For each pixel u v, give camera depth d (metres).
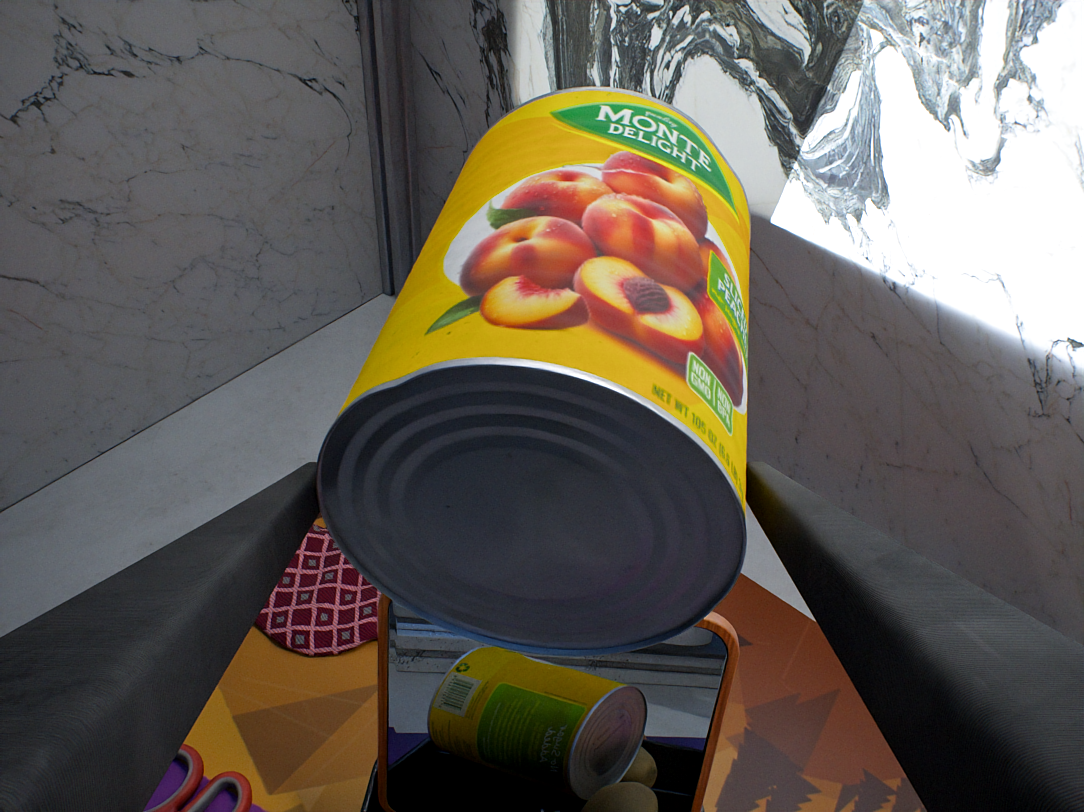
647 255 0.162
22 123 0.562
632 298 0.151
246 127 0.691
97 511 0.692
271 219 0.753
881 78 0.507
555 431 0.142
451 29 0.703
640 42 0.597
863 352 0.608
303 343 0.847
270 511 0.141
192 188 0.680
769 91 0.555
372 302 0.897
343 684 0.600
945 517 0.634
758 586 0.677
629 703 0.440
